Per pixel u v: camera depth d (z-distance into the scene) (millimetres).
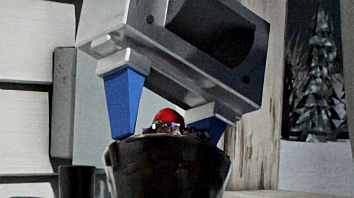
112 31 647
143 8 651
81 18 680
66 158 1165
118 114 654
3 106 1139
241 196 1368
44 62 1173
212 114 692
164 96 715
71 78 1156
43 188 1196
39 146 1177
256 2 1426
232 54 684
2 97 1140
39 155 1176
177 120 663
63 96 1165
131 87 650
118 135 653
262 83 714
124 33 647
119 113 653
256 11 1427
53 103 1177
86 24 672
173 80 681
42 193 1194
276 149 1485
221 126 697
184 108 726
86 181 926
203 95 696
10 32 1136
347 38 494
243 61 705
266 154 1468
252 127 1438
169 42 661
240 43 683
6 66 1130
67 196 927
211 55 683
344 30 498
